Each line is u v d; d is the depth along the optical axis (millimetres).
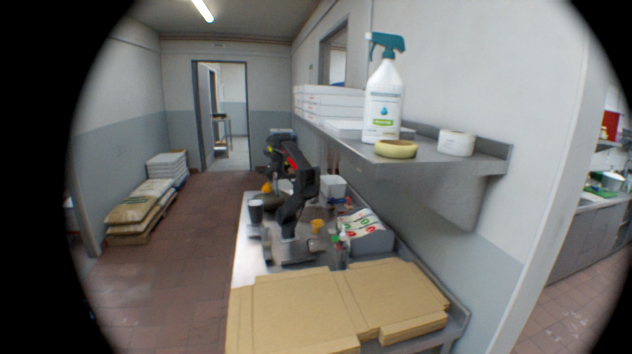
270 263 976
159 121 3931
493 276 643
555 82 458
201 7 2526
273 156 1066
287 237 1129
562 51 433
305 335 636
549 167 490
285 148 958
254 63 4399
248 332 627
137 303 1712
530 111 521
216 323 1670
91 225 2048
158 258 2254
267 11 2940
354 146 609
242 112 8437
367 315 715
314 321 682
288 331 643
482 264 679
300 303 740
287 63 4581
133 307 1669
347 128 712
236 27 3708
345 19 1632
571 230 1896
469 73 681
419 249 974
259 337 616
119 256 2189
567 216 532
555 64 452
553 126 474
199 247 2500
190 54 3999
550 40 452
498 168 578
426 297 796
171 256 2308
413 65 937
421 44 878
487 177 643
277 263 979
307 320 683
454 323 751
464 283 748
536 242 525
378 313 724
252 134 4828
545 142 494
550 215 502
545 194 502
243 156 6146
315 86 1209
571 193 504
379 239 1062
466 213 663
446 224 818
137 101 3118
